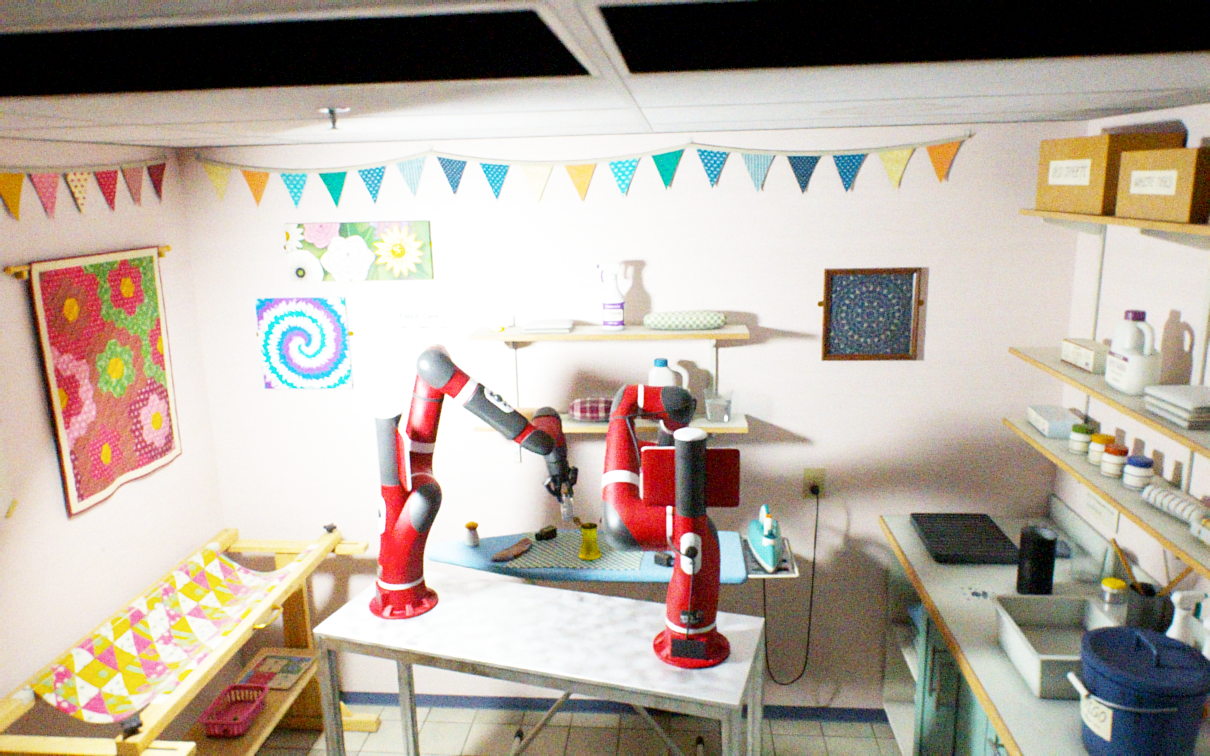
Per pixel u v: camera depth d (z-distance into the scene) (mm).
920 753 2828
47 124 1989
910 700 3391
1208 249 2202
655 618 2475
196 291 3335
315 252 3236
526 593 2646
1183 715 1756
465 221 3177
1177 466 2392
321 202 3212
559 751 3336
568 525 3402
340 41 976
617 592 3445
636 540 2276
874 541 3297
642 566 2877
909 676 3370
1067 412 2909
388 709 3631
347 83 1373
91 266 2718
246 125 2181
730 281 3133
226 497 3517
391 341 3305
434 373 2488
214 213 3260
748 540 3039
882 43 1097
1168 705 1750
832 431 3219
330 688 2486
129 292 2901
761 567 2860
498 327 3127
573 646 2338
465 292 3235
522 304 3225
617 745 3365
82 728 2703
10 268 2384
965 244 3028
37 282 2491
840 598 3361
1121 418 2696
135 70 1166
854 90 1674
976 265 3040
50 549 2569
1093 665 1838
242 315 3339
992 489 3210
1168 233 2202
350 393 3367
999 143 2945
